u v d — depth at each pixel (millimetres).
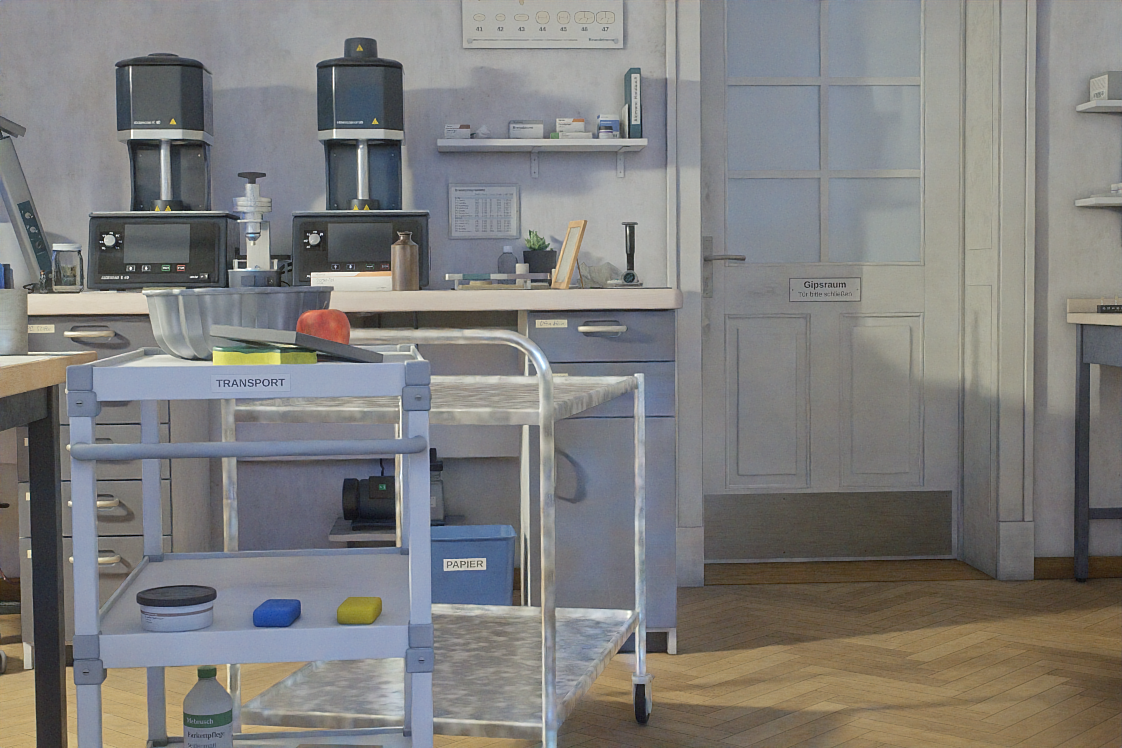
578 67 4973
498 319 4999
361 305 3976
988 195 5156
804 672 3929
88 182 4896
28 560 3984
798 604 4767
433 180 4963
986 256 5191
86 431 1818
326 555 2426
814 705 3619
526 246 4992
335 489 4994
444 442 4853
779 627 4448
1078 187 5095
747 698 3686
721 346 5409
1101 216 5104
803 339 5440
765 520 5449
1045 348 5115
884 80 5404
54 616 2471
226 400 2622
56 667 2475
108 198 4903
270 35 4908
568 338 4041
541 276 4078
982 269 5233
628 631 3294
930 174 5424
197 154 4669
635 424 3418
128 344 3972
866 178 5430
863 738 3353
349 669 2993
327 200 4683
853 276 5426
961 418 5443
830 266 5419
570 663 3026
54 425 2460
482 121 4963
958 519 5475
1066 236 5100
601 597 4081
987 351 5184
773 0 5378
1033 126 5047
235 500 2637
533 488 4055
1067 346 5119
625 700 3677
